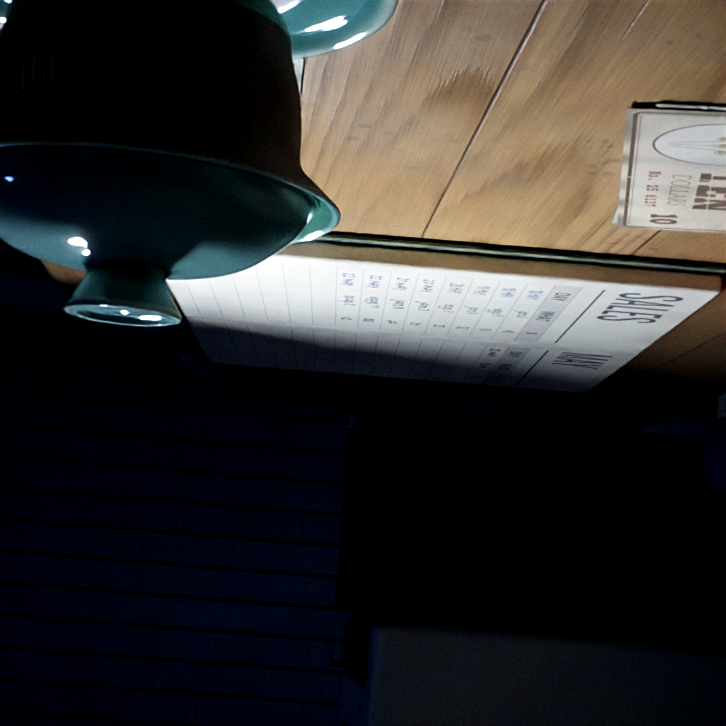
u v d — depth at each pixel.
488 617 1.432
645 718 1.436
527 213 0.645
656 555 1.451
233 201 0.357
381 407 1.348
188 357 1.081
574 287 0.721
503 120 0.523
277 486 6.063
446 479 1.445
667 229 0.645
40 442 6.019
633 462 1.461
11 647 5.919
